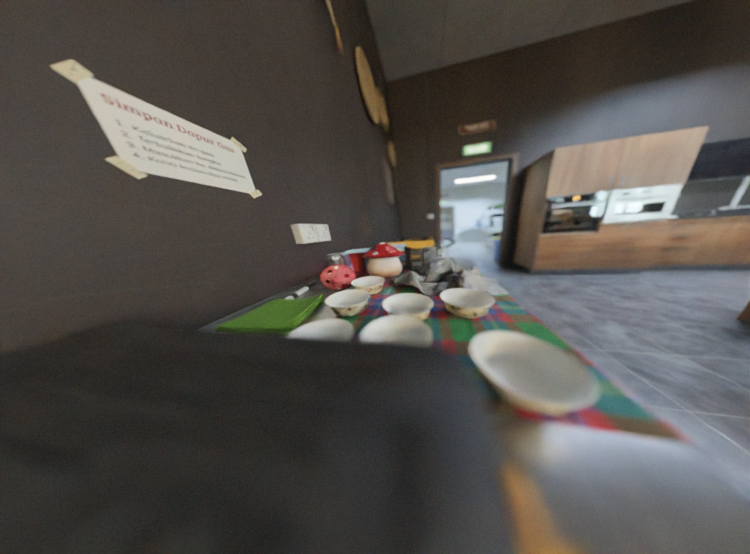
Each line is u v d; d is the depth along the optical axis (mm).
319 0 796
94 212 229
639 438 120
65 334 207
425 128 2494
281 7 567
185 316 310
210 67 365
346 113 1032
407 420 57
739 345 939
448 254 4671
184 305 309
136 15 271
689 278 1901
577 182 1924
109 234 239
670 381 767
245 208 423
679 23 1765
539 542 51
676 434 119
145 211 271
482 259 3698
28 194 191
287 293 483
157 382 82
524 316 281
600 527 86
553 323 1254
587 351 971
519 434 126
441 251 989
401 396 67
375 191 1581
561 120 2187
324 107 796
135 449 55
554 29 1879
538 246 2229
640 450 113
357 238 1111
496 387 141
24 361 105
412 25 1750
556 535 85
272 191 501
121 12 257
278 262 510
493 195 6626
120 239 248
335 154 877
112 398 73
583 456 113
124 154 254
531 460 112
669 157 1716
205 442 56
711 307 1317
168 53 304
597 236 2065
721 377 769
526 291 1857
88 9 231
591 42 1920
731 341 971
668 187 1792
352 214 1051
